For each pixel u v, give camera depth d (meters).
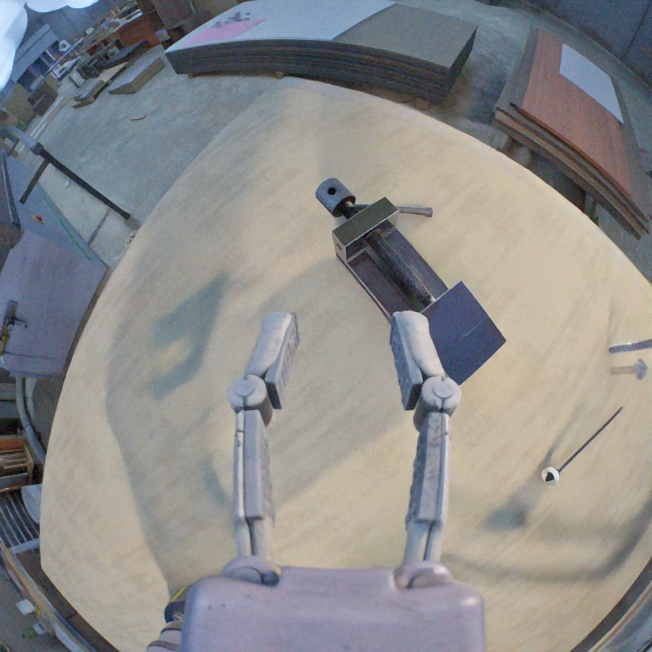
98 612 0.223
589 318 0.248
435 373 0.080
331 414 0.268
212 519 0.258
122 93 1.971
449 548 0.225
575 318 0.251
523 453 0.235
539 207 0.280
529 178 0.307
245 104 1.538
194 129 1.551
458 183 0.296
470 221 0.286
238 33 1.208
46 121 2.625
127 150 1.639
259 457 0.062
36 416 1.327
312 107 0.344
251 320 0.293
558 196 0.297
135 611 0.228
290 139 0.334
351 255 0.259
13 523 0.720
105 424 0.293
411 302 0.278
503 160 0.316
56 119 2.441
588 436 0.223
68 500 0.279
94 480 0.280
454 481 0.241
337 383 0.272
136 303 0.316
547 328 0.255
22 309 0.856
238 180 0.330
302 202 0.312
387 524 0.240
